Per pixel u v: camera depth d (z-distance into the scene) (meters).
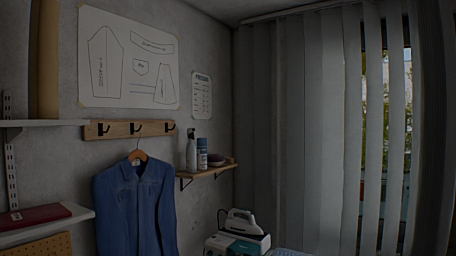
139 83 1.189
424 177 1.171
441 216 1.129
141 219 1.120
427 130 1.158
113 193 0.997
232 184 1.973
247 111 1.761
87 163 0.978
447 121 1.100
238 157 1.945
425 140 1.160
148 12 1.220
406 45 1.334
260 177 1.720
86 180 0.974
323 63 1.454
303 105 1.587
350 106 1.379
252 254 1.320
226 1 1.455
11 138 0.686
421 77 1.157
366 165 1.331
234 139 1.957
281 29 1.698
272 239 1.818
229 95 1.907
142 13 1.189
